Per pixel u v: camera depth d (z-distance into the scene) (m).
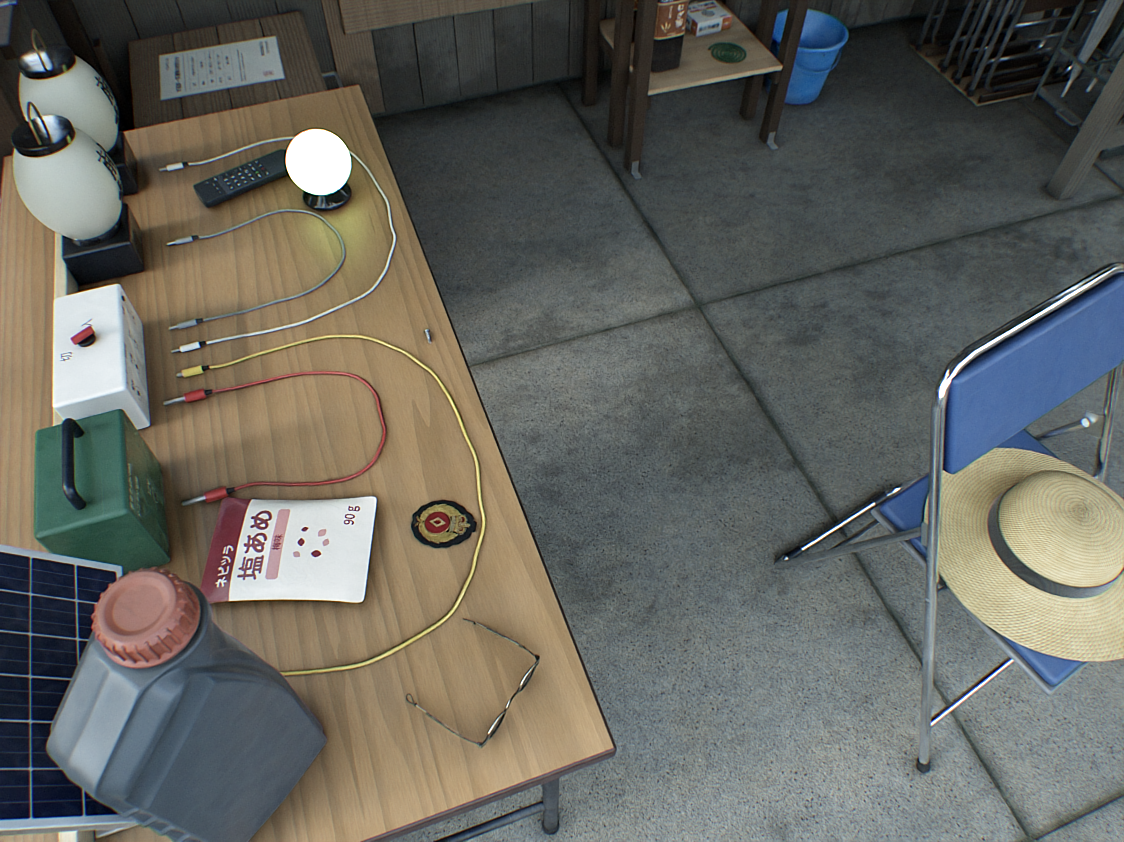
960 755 1.537
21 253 1.276
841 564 1.772
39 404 1.101
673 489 1.878
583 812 1.473
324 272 1.256
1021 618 1.228
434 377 1.137
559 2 2.482
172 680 0.565
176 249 1.283
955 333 2.175
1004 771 1.520
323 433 1.079
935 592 1.262
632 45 2.482
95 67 2.120
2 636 0.722
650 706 1.588
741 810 1.478
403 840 1.441
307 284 1.240
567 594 1.723
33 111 1.200
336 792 0.820
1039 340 1.121
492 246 2.346
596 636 1.670
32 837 0.787
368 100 2.515
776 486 1.886
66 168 1.085
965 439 1.121
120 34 2.116
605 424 1.983
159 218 1.326
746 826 1.462
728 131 2.689
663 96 2.803
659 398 2.032
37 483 0.883
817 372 2.088
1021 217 2.461
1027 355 1.120
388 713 0.867
